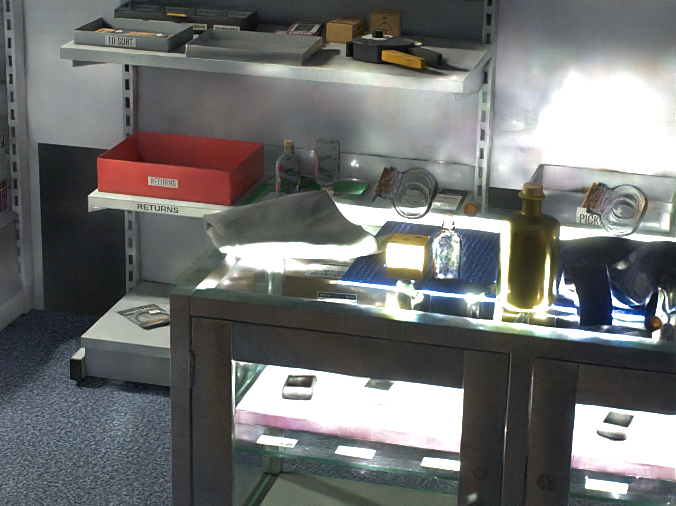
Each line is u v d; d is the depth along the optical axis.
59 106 4.666
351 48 4.038
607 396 2.251
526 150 4.373
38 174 4.751
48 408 4.260
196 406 2.414
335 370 2.340
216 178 4.222
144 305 4.557
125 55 4.058
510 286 2.286
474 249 2.529
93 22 4.219
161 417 4.227
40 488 3.857
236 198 4.277
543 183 4.280
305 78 3.963
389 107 4.394
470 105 4.338
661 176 4.194
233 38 4.186
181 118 4.551
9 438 4.095
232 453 2.428
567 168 4.250
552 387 2.267
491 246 2.543
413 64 3.926
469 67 3.994
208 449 2.432
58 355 4.579
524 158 4.382
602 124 4.301
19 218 4.731
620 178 4.219
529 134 4.358
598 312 2.238
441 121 4.371
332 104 4.430
